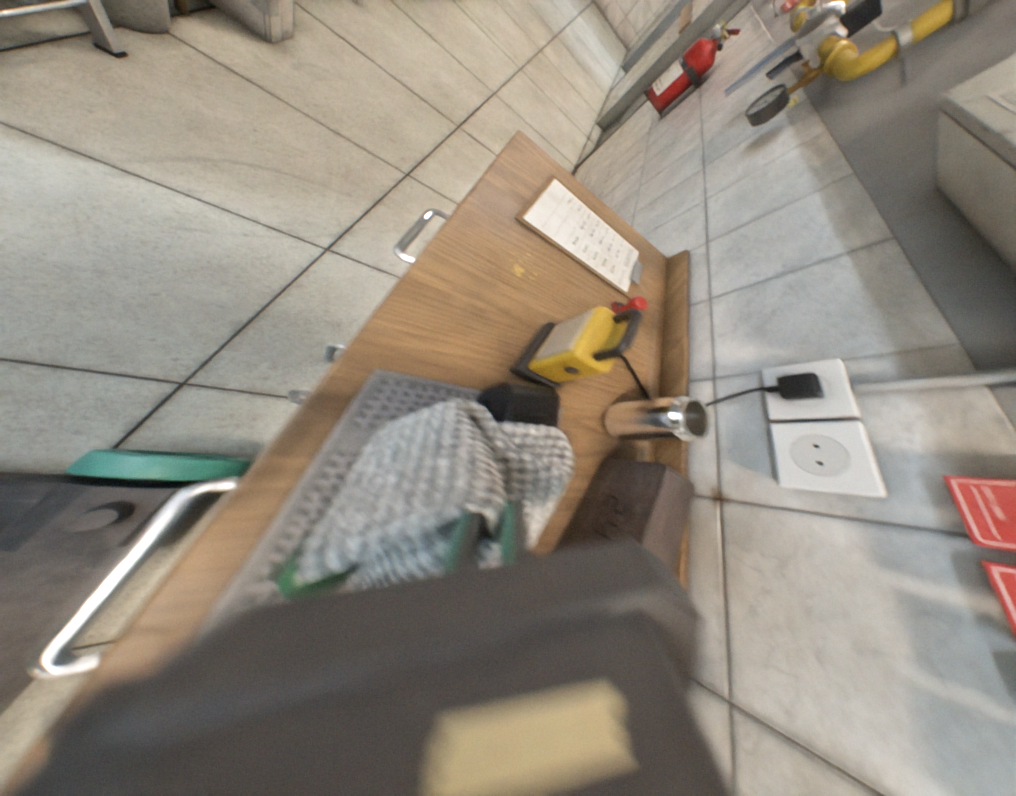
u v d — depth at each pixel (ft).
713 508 1.149
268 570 0.516
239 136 2.752
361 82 3.741
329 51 3.570
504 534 0.353
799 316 1.309
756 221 1.808
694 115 3.436
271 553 0.523
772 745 0.765
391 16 4.363
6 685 1.255
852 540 0.852
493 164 1.197
